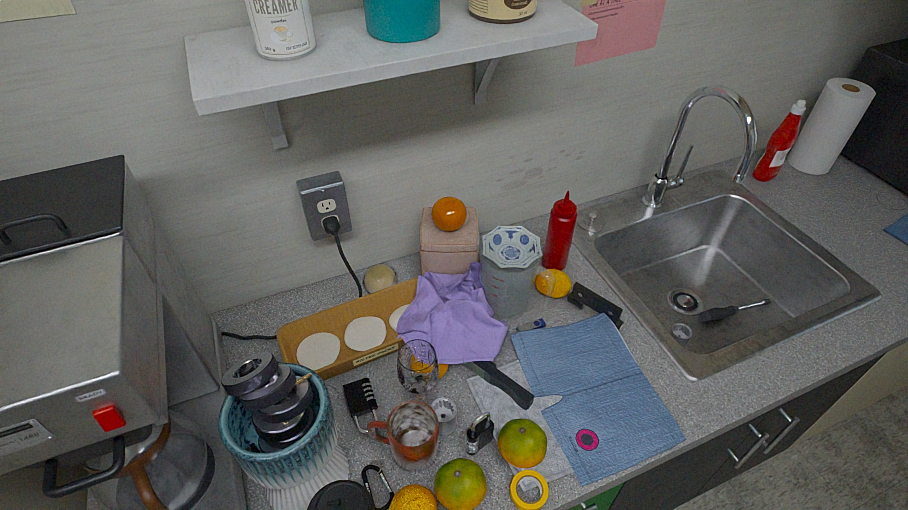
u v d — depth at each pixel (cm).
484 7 74.7
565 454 87.5
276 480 68.9
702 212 137.8
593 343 103.3
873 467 177.3
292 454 65.2
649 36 108.0
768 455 159.2
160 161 84.7
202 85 63.0
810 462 178.7
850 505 168.6
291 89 64.3
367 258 118.1
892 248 123.1
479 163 112.6
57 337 52.7
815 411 141.7
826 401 138.5
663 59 113.9
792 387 97.1
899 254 121.7
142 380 54.7
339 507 70.6
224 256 102.1
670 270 141.3
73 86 72.7
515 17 75.2
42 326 53.7
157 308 68.2
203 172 88.9
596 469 85.9
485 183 117.3
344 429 91.3
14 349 51.7
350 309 105.7
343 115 92.4
